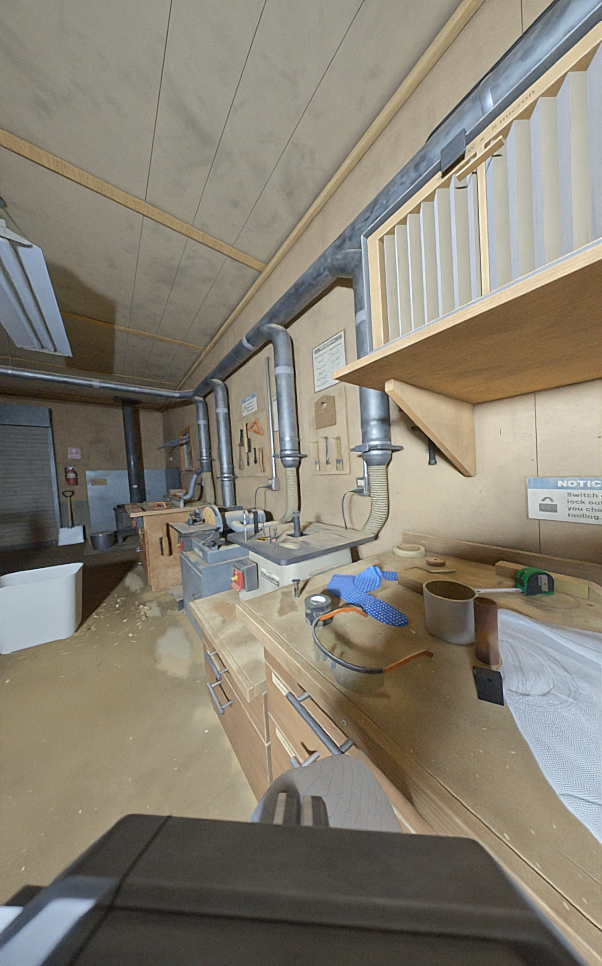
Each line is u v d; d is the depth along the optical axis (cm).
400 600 55.9
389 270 44.9
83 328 213.4
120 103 86.6
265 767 61.6
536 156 29.6
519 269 30.9
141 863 5.4
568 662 36.4
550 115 28.6
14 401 367.8
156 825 6.4
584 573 59.2
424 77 80.8
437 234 38.5
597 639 40.2
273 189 114.4
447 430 66.0
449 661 37.8
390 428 99.5
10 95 83.9
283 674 51.3
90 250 141.4
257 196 117.0
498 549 72.1
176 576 219.6
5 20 70.3
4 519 356.3
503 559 71.3
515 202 31.0
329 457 126.0
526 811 21.1
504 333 36.0
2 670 129.5
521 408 68.0
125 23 71.4
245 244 141.2
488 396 68.1
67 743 92.2
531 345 39.9
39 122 90.4
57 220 124.5
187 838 6.1
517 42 59.2
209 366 256.6
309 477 141.7
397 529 100.2
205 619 86.9
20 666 131.8
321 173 108.9
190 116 90.3
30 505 371.7
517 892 5.2
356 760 22.0
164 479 478.0
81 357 263.4
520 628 44.5
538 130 29.0
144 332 221.5
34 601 145.8
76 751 89.3
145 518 206.8
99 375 310.1
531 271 31.0
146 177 108.1
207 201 118.4
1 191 111.3
